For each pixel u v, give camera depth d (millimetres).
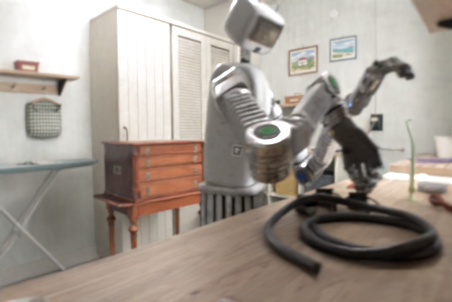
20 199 2434
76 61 2727
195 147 2215
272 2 3651
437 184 959
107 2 2911
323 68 3345
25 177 2458
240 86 806
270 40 1034
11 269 2381
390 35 2873
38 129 2421
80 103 2777
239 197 1006
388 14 2868
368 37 3013
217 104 882
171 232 2996
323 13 3305
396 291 370
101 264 457
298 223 659
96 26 2707
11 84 2325
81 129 2796
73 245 2785
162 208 2075
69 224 2751
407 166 1732
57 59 2601
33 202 2512
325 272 430
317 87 755
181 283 401
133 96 2616
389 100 2924
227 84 826
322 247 496
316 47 3348
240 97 777
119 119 2530
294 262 453
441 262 447
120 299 361
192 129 3147
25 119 2437
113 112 2581
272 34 1019
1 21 2266
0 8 2259
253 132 617
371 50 3003
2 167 1986
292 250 463
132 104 2613
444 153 2206
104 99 2670
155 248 521
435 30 817
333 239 514
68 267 2732
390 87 2910
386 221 637
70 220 2757
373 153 800
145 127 2719
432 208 767
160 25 2787
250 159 619
